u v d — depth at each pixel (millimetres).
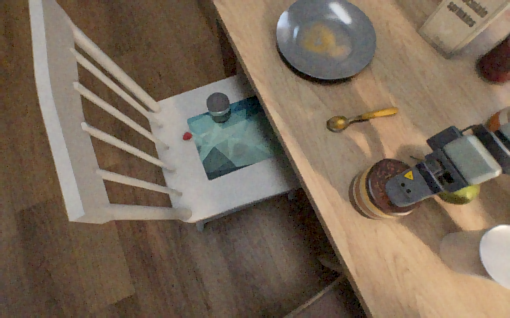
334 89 503
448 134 331
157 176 1205
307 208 1182
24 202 1157
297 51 514
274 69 512
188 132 766
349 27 534
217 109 725
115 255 1104
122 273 1085
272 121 490
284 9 555
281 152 772
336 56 518
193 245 1124
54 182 1185
